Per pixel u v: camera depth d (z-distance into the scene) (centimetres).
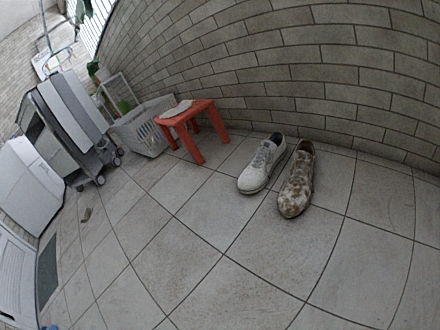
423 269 10.7
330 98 41.4
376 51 19.8
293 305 24.8
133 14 56.0
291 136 64.9
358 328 13.1
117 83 140.5
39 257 68.6
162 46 68.2
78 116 76.0
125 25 66.1
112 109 216.4
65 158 80.6
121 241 56.4
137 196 74.5
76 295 40.1
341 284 23.1
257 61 49.0
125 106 133.7
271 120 66.1
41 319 26.9
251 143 71.5
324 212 37.6
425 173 23.9
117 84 142.4
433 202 17.5
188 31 53.1
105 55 110.0
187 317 29.8
